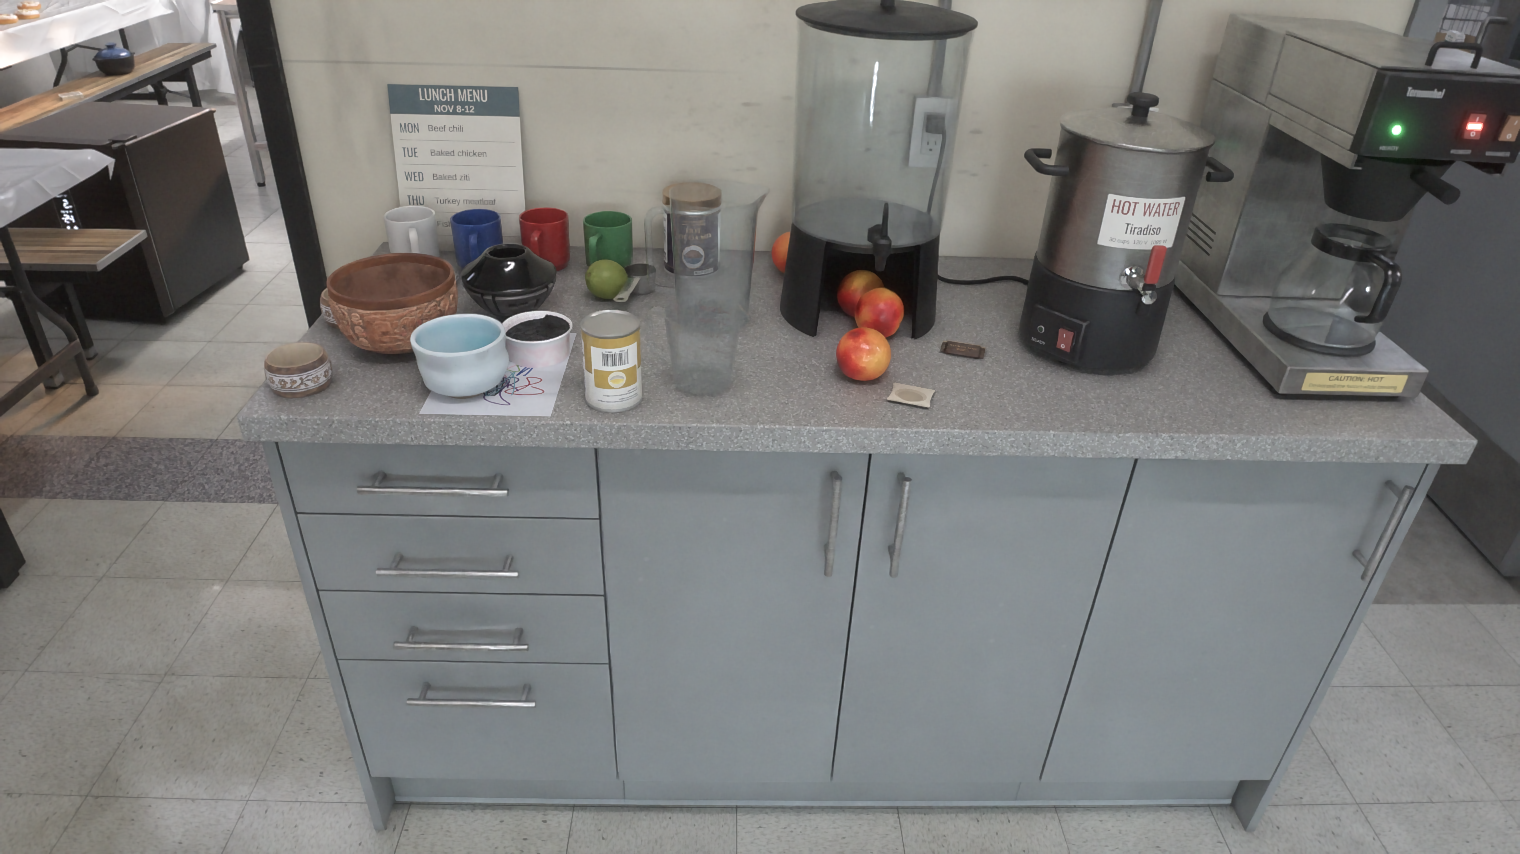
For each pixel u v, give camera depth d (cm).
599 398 122.6
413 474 129.8
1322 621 148.4
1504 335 246.0
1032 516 135.9
